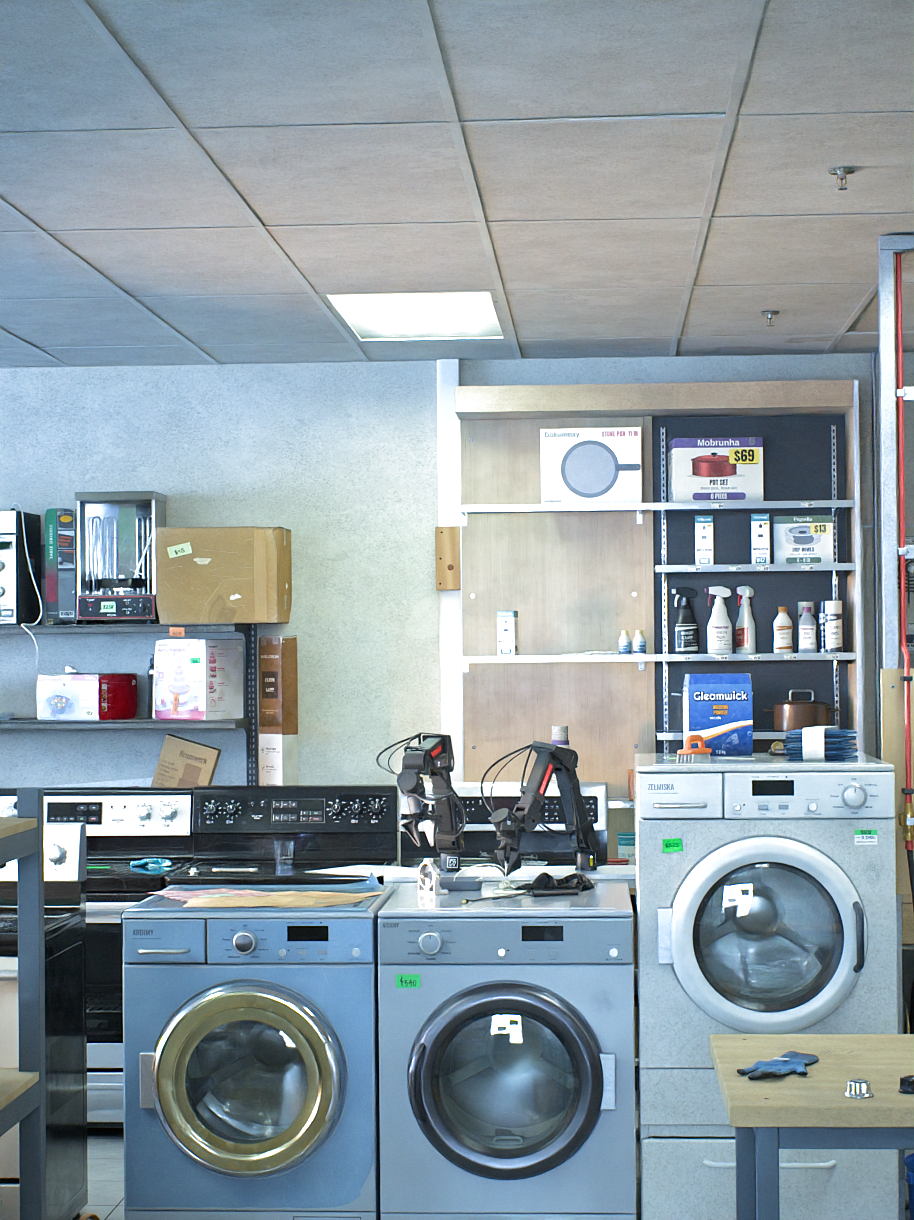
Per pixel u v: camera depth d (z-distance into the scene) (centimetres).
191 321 834.5
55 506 960.0
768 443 935.1
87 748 957.7
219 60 468.2
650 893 634.1
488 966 634.7
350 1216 637.2
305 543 953.5
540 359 948.7
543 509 906.8
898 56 470.2
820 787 630.9
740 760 656.3
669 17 439.5
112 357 933.1
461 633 938.2
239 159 562.0
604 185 597.6
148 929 640.9
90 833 878.5
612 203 621.7
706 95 503.6
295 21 439.8
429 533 950.4
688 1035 632.8
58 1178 676.0
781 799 631.5
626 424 935.7
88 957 876.4
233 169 573.6
